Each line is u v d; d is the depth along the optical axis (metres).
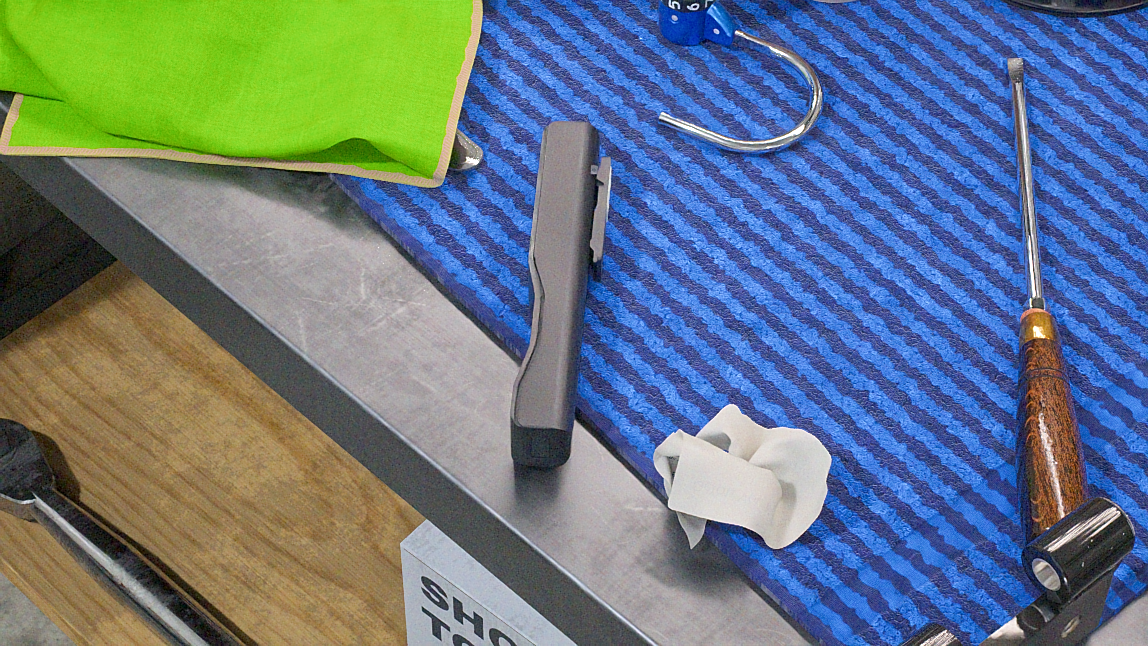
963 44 1.207
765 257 1.125
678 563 1.031
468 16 1.204
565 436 1.038
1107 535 0.961
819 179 1.154
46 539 1.889
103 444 1.943
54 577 1.868
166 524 1.898
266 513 1.905
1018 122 1.165
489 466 1.060
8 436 1.908
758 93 1.186
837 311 1.106
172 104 1.154
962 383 1.083
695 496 1.018
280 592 1.862
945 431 1.067
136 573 1.827
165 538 1.890
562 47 1.203
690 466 1.018
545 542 1.037
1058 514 1.009
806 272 1.120
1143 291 1.115
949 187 1.151
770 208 1.143
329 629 1.844
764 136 1.170
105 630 1.841
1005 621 1.011
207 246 1.132
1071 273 1.121
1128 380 1.085
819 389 1.080
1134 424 1.070
